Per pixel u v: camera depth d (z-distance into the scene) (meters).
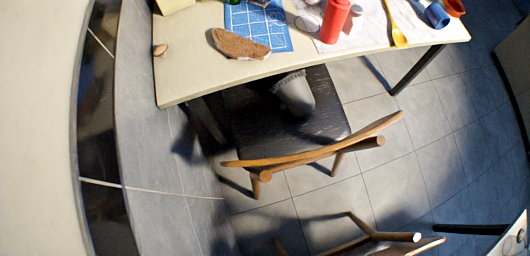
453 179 1.283
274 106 0.906
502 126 1.387
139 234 0.333
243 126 0.888
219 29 0.645
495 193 1.242
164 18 0.685
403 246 0.558
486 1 1.863
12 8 0.103
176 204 0.559
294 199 1.267
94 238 0.215
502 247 0.483
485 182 1.269
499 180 1.268
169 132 0.676
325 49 0.647
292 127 0.886
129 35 0.485
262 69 0.631
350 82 1.439
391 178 1.292
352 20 0.602
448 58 1.527
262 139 0.875
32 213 0.129
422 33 0.682
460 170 1.298
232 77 0.625
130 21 0.497
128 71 0.460
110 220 0.267
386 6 0.692
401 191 1.272
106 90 0.348
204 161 1.055
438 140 1.351
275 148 0.869
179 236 0.501
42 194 0.154
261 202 1.262
